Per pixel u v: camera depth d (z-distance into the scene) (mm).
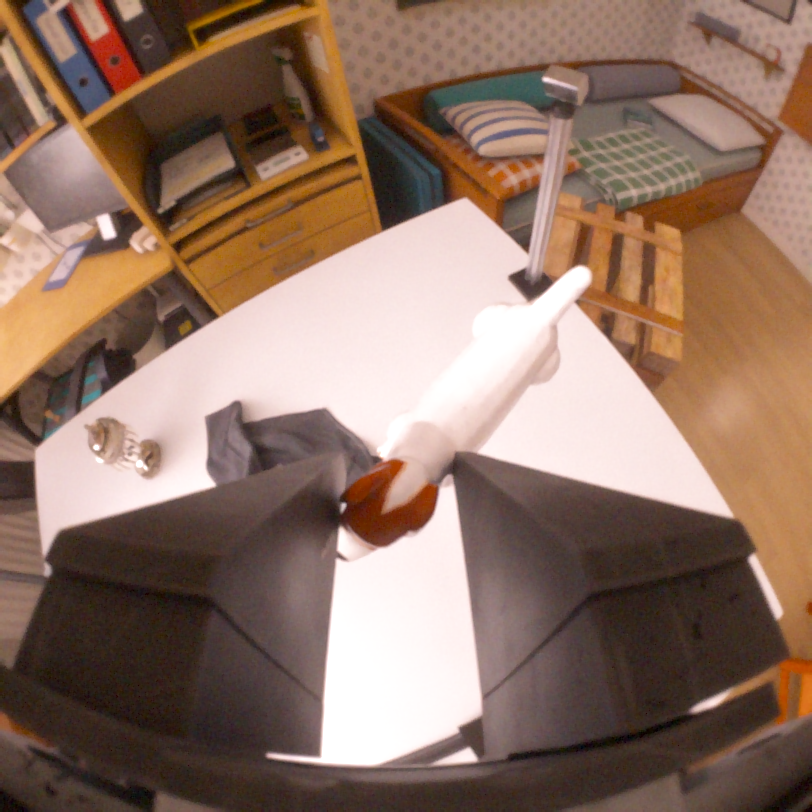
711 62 1209
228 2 689
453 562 456
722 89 1247
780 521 1025
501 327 142
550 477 74
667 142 1274
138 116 907
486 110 1032
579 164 1127
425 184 1109
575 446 492
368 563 468
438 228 686
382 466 107
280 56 804
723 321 1399
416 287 633
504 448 505
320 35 624
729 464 1160
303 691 59
